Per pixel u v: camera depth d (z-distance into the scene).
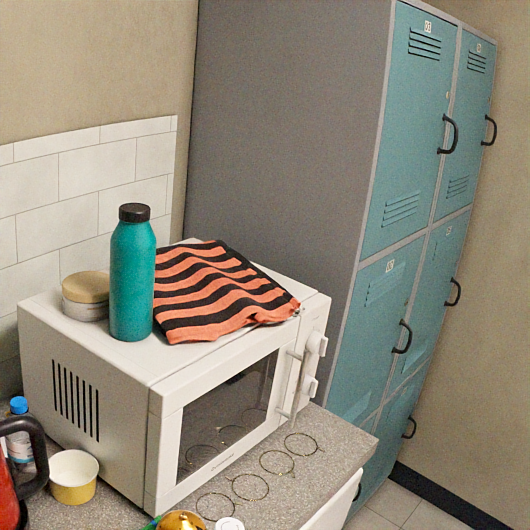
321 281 1.224
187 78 1.212
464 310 1.906
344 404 1.473
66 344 0.975
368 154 1.023
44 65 0.951
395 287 1.398
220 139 1.250
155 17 1.062
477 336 1.903
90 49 1.000
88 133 1.095
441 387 2.090
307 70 1.028
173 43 1.132
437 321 1.886
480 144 1.534
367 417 1.698
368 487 2.138
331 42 0.962
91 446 1.046
